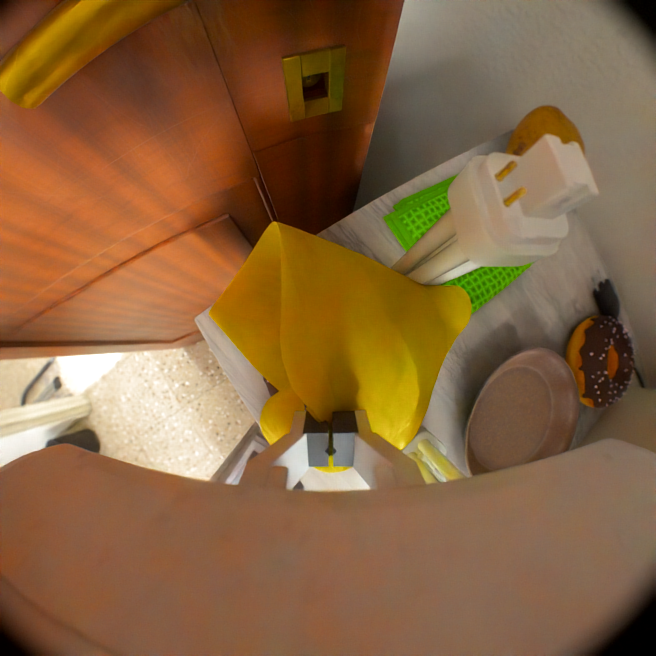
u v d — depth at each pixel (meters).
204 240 0.271
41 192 0.101
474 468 0.166
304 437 0.077
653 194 0.109
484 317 0.190
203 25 0.065
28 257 0.142
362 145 0.188
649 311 0.157
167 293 0.383
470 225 0.059
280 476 0.058
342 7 0.071
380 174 0.562
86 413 1.008
